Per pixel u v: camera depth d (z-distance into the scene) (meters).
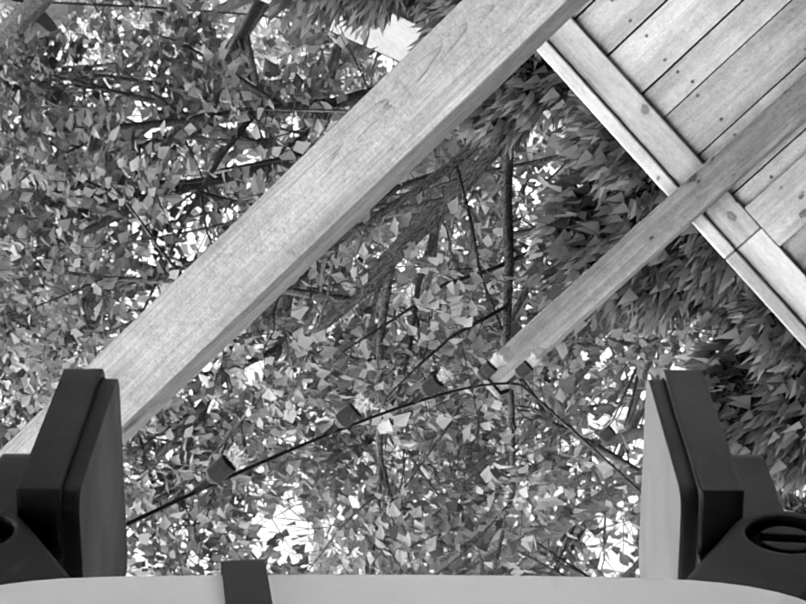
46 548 0.237
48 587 0.214
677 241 6.594
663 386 0.277
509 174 8.140
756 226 5.651
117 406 0.280
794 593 0.227
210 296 2.548
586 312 5.696
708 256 6.586
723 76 5.675
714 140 5.695
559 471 7.647
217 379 9.173
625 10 5.746
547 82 6.906
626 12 5.746
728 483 0.246
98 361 2.597
